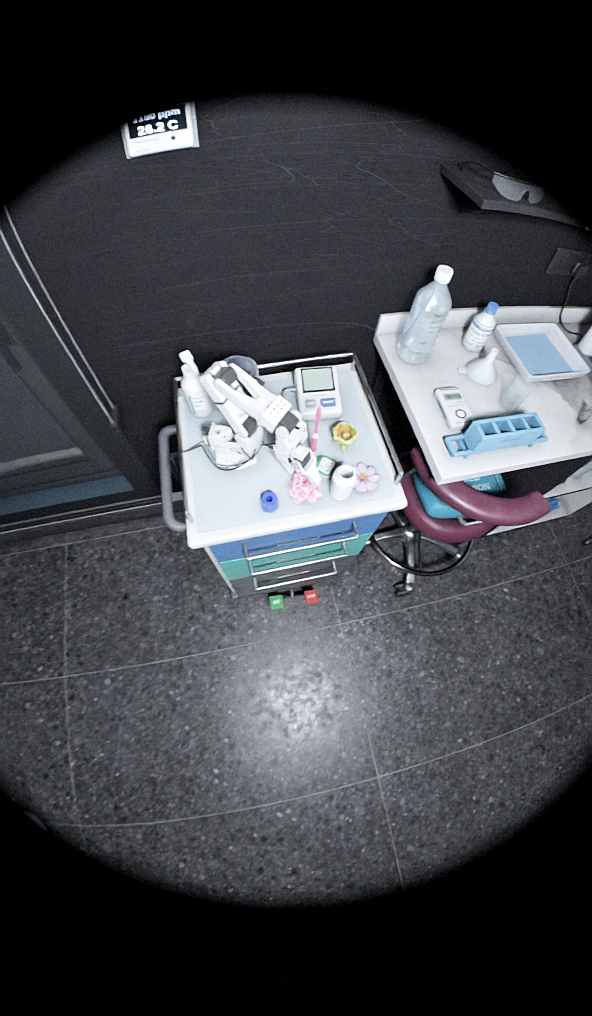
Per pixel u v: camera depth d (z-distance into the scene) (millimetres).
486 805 1187
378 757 1280
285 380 914
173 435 1198
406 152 563
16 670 1379
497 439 741
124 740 1288
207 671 1410
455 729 1319
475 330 892
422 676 1408
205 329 855
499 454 804
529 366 924
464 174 567
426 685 1393
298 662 1430
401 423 1426
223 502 764
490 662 1427
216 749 1287
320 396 838
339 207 651
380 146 550
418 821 1175
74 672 1389
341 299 855
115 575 1570
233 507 759
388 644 1462
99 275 672
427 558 1623
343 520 792
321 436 841
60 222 558
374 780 1244
